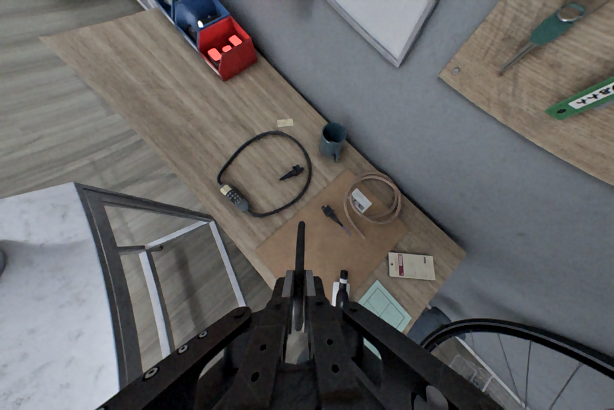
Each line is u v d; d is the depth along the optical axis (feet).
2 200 1.825
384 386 0.247
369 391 0.198
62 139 4.866
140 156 4.897
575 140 0.900
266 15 1.910
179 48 2.254
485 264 1.920
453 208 1.693
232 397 0.172
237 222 1.785
